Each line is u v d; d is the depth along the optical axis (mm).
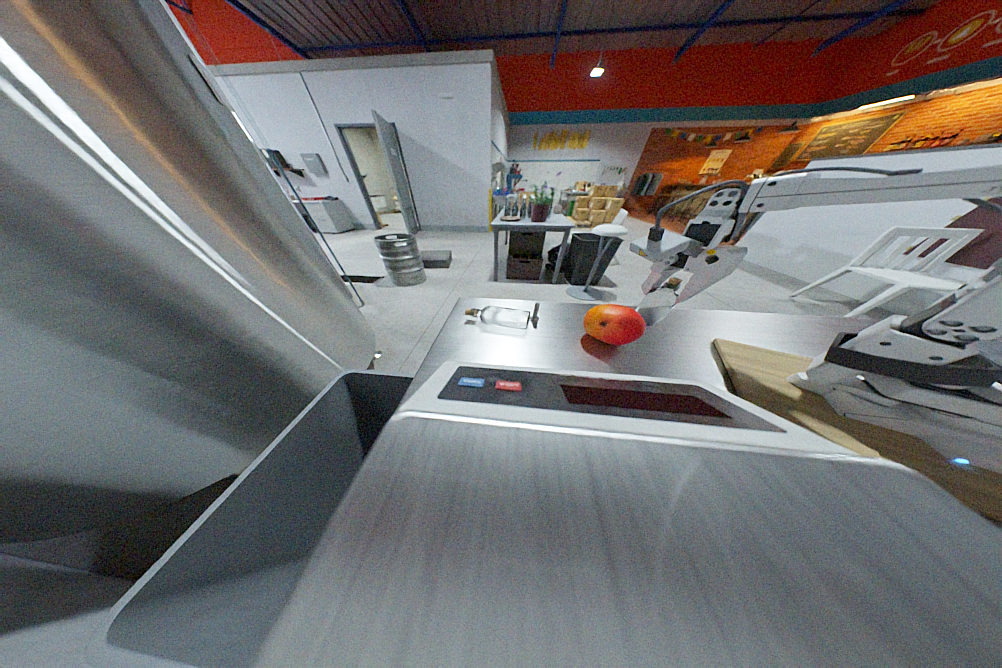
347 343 811
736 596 66
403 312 1745
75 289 307
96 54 296
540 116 5971
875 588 68
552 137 6268
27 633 363
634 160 6455
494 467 96
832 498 87
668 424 131
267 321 531
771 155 6052
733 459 99
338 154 3795
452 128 3369
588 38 4704
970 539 77
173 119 369
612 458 100
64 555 608
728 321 351
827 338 313
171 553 284
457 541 77
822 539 77
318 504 498
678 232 4562
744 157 6143
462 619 63
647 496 88
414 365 1240
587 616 63
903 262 1576
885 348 168
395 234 2096
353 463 603
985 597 66
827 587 68
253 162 528
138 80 332
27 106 256
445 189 4027
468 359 275
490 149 3513
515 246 2238
